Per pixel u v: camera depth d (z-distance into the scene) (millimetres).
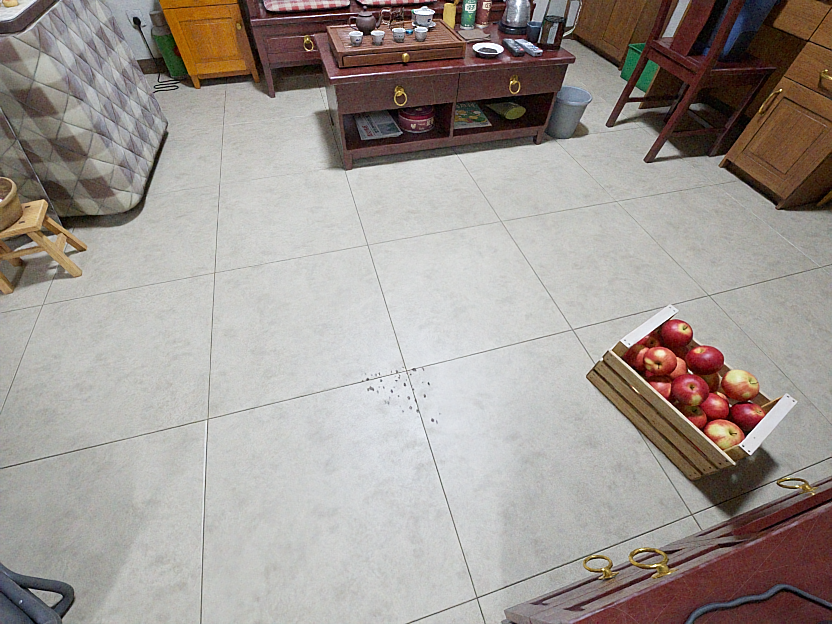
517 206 1681
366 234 1544
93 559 842
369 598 814
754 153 1743
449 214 1635
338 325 1261
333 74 1469
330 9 2065
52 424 1032
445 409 1087
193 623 779
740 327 1290
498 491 954
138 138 1635
